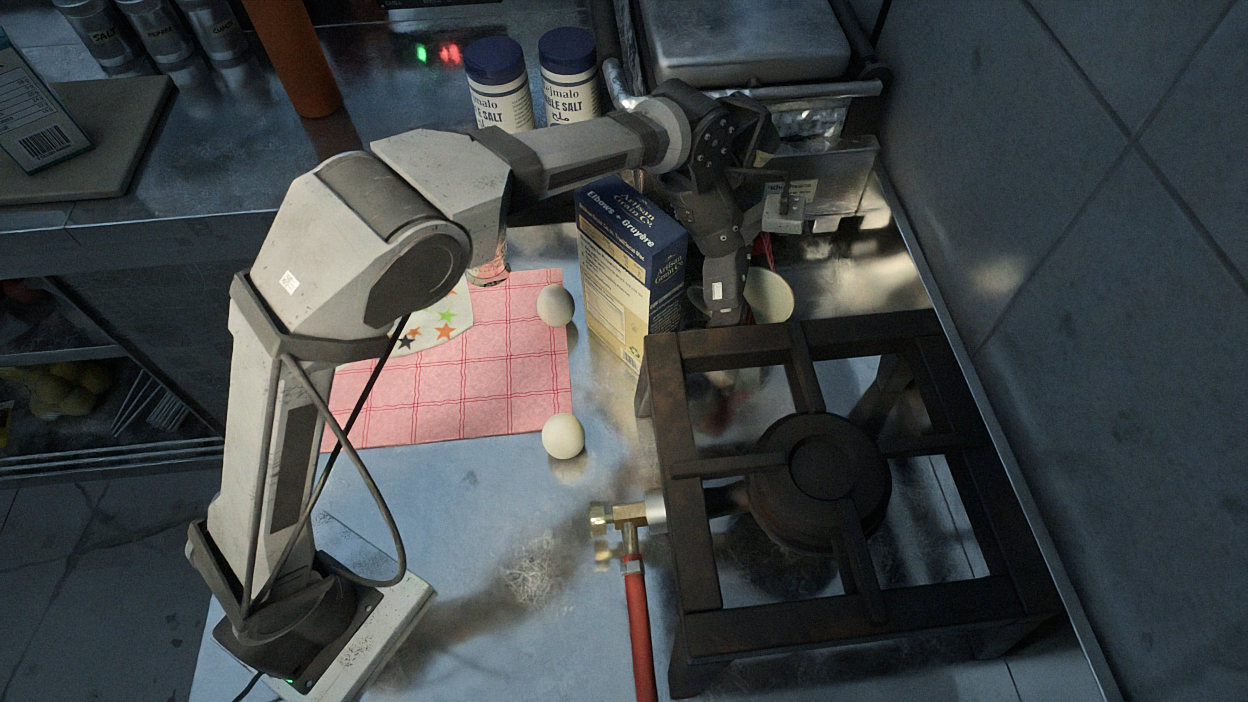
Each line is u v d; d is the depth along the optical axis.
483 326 0.786
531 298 0.808
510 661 0.592
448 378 0.747
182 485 1.575
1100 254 0.471
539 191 0.434
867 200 0.790
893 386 0.716
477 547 0.647
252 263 0.996
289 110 1.014
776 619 0.480
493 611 0.615
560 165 0.436
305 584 0.478
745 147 0.606
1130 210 0.441
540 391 0.737
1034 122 0.526
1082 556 0.517
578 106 0.859
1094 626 0.511
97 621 1.409
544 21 1.143
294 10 0.885
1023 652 0.564
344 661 0.577
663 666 0.590
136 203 0.908
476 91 0.824
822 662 0.591
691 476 0.537
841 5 0.755
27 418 1.504
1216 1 0.368
